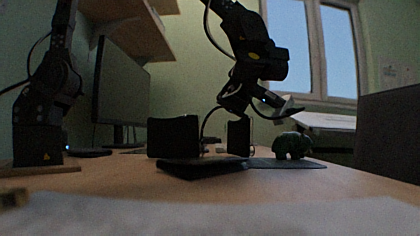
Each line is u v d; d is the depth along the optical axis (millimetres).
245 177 284
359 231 107
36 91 239
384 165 570
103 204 150
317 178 275
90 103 825
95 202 153
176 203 167
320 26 1636
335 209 149
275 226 124
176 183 239
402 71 1596
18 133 225
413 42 1578
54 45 258
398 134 516
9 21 318
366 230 106
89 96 811
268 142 1648
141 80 973
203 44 1572
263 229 121
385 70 1595
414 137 449
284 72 404
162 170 324
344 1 1609
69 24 265
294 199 181
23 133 231
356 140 734
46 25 466
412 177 441
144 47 1081
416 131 442
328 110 1634
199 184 238
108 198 167
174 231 115
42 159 256
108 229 109
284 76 412
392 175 525
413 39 1575
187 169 270
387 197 167
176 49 1571
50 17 473
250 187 228
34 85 229
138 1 631
